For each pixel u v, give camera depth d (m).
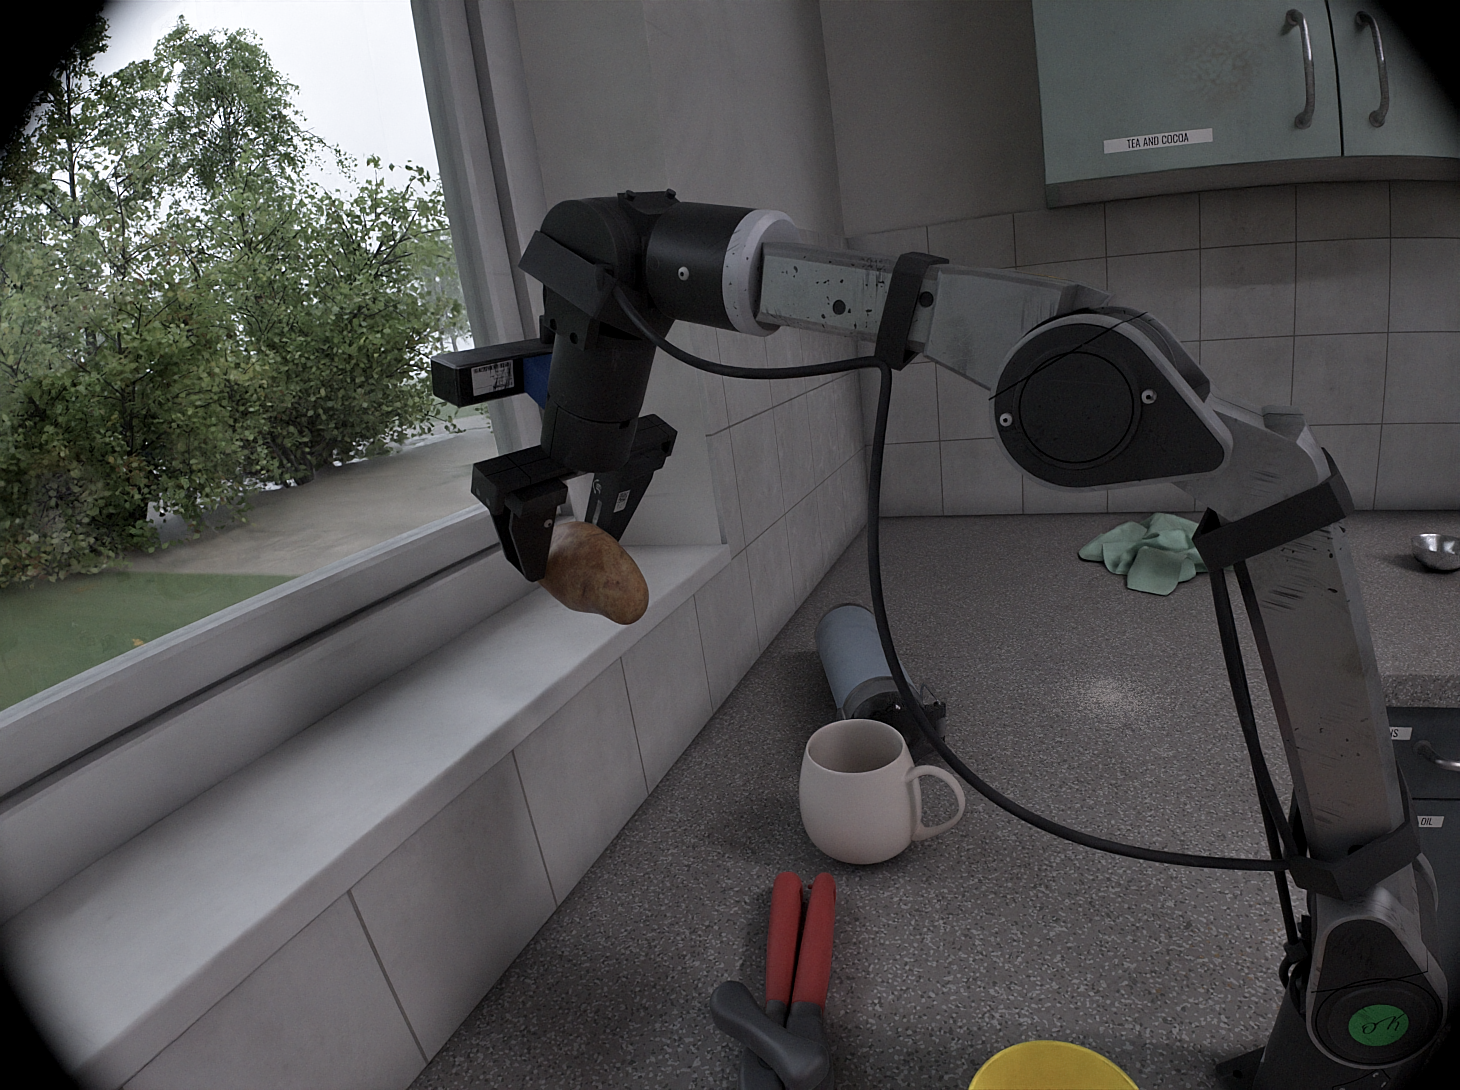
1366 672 0.241
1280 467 0.238
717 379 0.834
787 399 1.047
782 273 0.322
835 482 1.271
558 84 0.748
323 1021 0.372
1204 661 0.788
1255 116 0.801
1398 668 0.703
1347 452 1.141
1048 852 0.556
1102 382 0.244
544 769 0.556
